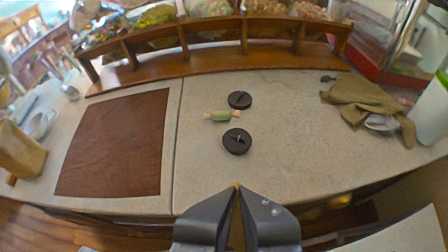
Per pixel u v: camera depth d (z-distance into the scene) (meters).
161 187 0.246
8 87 0.339
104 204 0.232
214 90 0.365
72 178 0.260
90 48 0.340
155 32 0.350
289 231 0.060
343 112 0.294
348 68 0.390
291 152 0.264
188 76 0.407
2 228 0.861
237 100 0.318
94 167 0.272
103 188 0.247
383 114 0.254
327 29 0.357
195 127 0.308
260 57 0.420
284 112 0.315
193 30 0.372
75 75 0.540
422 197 0.427
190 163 0.267
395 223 0.269
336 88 0.319
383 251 0.239
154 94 0.376
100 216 0.547
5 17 1.905
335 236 0.763
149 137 0.302
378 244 0.252
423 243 0.208
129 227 0.605
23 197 0.234
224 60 0.419
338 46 0.404
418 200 0.448
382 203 0.701
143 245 0.940
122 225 0.587
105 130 0.324
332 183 0.226
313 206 0.398
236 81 0.380
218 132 0.298
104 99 0.395
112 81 0.422
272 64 0.397
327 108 0.316
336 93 0.309
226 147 0.262
